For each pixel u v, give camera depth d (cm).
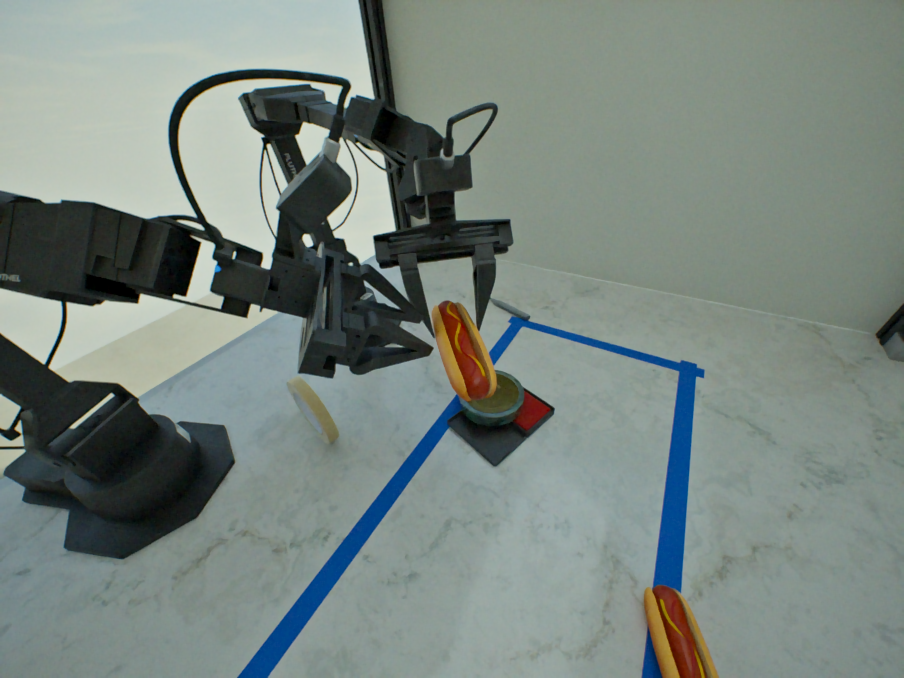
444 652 34.7
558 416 56.5
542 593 38.0
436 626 36.3
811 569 38.2
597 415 56.2
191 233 25.1
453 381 32.0
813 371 60.7
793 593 36.6
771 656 33.0
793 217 63.7
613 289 85.7
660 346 68.3
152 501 46.1
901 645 33.0
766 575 38.0
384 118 38.8
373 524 44.9
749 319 73.2
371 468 51.2
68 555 44.2
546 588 38.3
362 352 29.5
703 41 57.2
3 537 46.5
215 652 35.8
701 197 69.1
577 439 52.9
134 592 40.5
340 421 58.5
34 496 50.0
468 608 37.3
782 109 57.0
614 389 60.3
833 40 50.6
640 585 38.0
